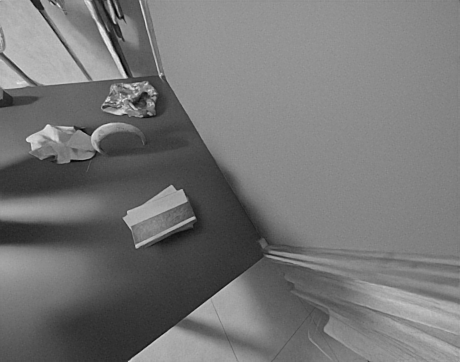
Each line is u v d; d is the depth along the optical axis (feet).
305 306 3.407
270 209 1.219
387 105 0.405
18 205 1.391
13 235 1.277
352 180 0.562
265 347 2.944
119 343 1.083
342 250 0.715
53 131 1.765
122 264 1.313
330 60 0.477
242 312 3.150
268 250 1.387
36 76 3.268
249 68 0.804
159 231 1.156
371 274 0.563
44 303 1.114
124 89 2.184
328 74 0.497
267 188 1.130
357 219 0.605
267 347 2.950
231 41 0.845
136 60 3.947
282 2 0.534
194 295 1.297
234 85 0.984
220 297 3.208
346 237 0.684
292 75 0.608
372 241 0.586
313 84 0.550
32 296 1.121
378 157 0.466
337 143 0.558
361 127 0.474
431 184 0.391
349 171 0.559
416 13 0.315
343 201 0.628
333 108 0.523
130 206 1.565
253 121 0.956
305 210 0.855
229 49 0.887
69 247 1.305
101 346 1.061
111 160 1.786
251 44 0.729
